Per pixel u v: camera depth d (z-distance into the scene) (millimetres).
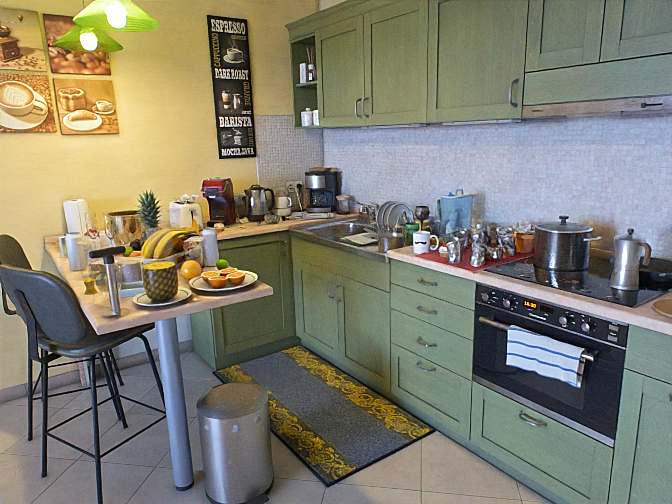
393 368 2567
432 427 2463
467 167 2698
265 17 3356
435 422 2454
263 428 1981
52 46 2663
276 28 3417
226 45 3215
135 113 2981
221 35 3185
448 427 2295
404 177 3120
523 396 1916
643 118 1948
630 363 1558
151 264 1741
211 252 2178
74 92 2760
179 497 2046
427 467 2186
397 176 3174
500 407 2020
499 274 1960
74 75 2762
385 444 2339
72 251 2159
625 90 1671
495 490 2036
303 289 3239
